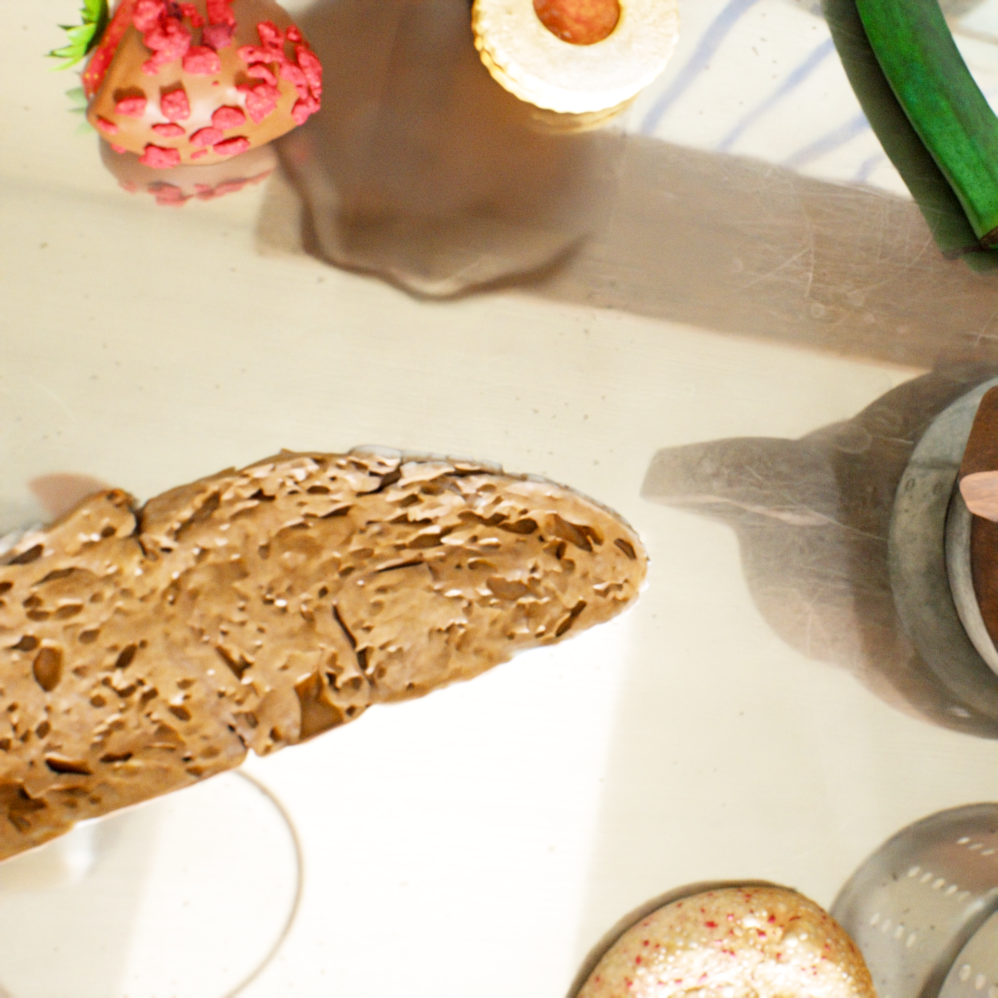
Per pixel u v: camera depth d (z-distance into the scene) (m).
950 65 0.379
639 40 0.351
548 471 0.343
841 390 0.373
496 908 0.322
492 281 0.345
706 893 0.334
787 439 0.366
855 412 0.374
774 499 0.362
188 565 0.299
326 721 0.306
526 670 0.333
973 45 0.406
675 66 0.373
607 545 0.329
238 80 0.297
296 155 0.335
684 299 0.362
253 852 0.306
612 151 0.362
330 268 0.333
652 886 0.335
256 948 0.303
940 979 0.355
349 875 0.312
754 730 0.350
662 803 0.339
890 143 0.391
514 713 0.330
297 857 0.309
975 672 0.373
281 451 0.316
